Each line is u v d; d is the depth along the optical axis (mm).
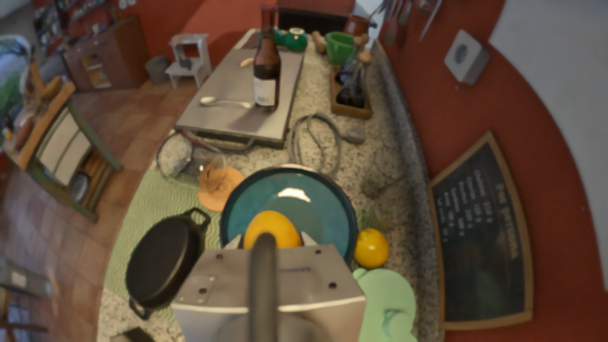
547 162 111
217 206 347
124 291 250
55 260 817
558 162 92
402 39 538
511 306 116
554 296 54
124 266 273
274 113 454
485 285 173
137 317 233
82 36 1410
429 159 386
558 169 92
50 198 1069
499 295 143
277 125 434
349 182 416
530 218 133
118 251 282
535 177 132
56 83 520
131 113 1713
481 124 239
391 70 609
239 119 435
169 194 360
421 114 432
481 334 146
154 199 350
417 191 387
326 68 656
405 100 516
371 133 502
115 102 1800
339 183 413
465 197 255
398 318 197
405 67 523
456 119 304
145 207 338
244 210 330
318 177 354
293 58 609
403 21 422
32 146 423
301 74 617
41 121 465
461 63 247
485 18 182
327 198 353
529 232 130
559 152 89
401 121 498
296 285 131
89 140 986
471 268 208
